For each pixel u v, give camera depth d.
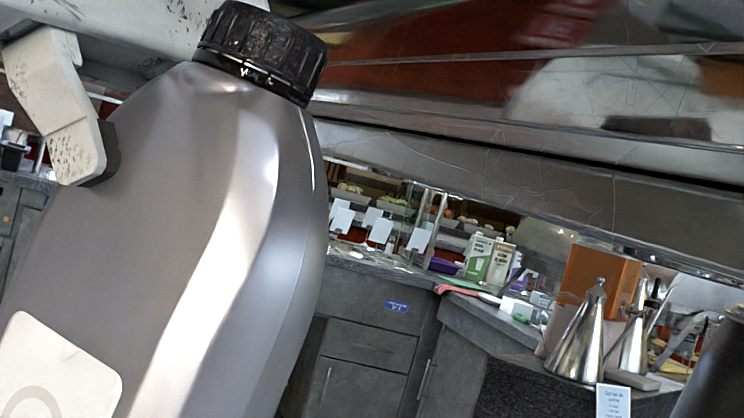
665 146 0.274
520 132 0.390
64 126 0.360
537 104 0.348
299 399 4.779
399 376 4.740
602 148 0.351
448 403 4.392
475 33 0.421
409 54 0.499
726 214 0.351
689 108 0.260
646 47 0.287
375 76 0.546
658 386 2.160
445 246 6.770
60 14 0.349
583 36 0.328
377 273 4.613
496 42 0.397
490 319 4.021
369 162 0.774
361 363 4.693
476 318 4.242
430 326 4.752
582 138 0.332
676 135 0.263
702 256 0.359
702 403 1.329
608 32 0.312
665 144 0.270
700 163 0.295
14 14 0.335
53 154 0.362
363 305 4.671
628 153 0.339
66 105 0.357
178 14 0.420
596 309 2.016
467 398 4.228
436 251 6.780
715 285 3.466
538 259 4.429
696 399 1.345
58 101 0.356
